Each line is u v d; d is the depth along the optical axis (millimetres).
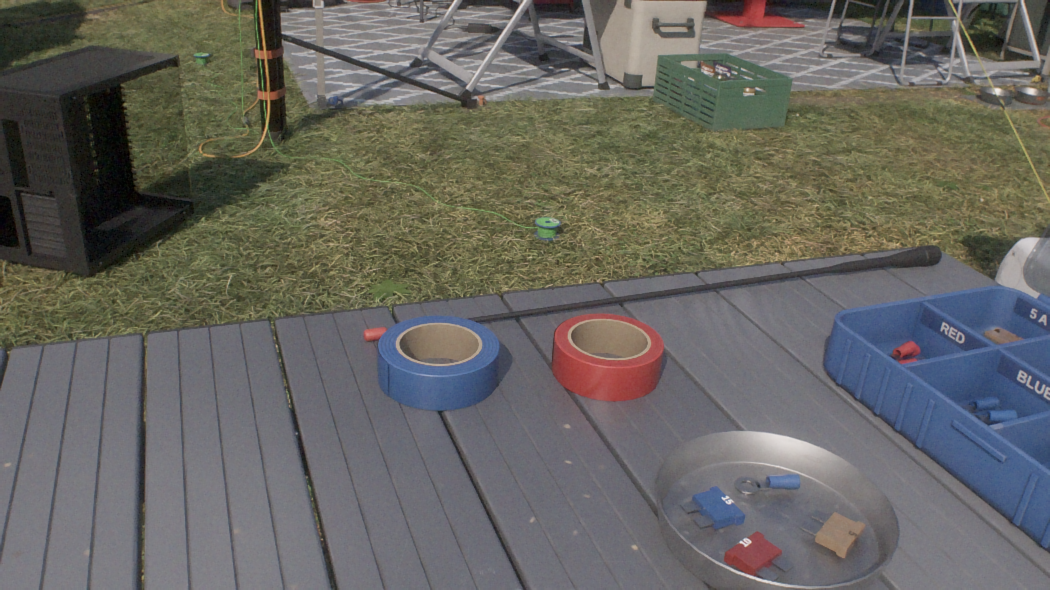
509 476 374
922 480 385
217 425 394
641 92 3960
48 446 373
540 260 2311
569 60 4464
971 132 3705
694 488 370
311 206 2549
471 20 5319
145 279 2095
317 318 486
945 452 387
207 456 374
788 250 2449
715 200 2783
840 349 443
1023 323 488
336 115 3374
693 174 2984
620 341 464
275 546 329
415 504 355
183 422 396
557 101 3709
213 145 3002
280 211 2512
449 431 408
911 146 3431
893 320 471
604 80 3938
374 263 2241
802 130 3568
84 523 334
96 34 4469
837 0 7083
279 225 2401
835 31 5732
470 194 2712
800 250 2464
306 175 2777
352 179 2761
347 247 2303
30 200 2021
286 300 1988
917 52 5250
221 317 1953
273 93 2956
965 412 375
